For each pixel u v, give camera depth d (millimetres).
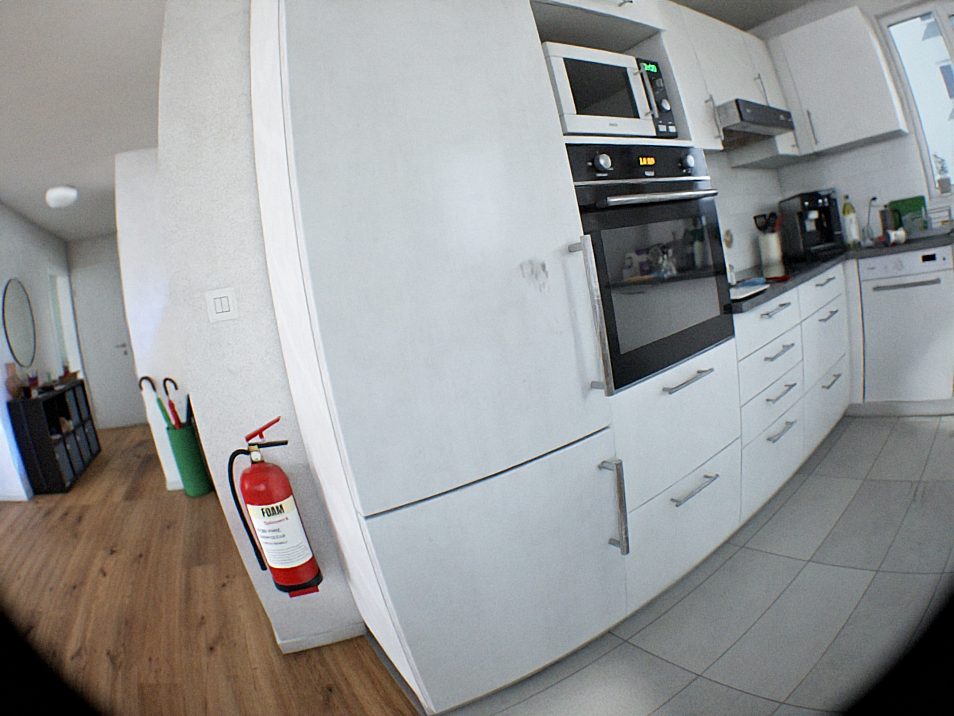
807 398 1668
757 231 2543
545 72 1097
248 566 1180
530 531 948
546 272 1031
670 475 1210
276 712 828
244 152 1340
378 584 834
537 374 994
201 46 1287
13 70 1341
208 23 1299
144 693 722
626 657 993
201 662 1010
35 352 3216
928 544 761
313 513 1309
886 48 1854
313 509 1311
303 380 1051
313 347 855
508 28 1063
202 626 1241
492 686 852
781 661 713
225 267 1286
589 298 1079
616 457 1119
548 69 1210
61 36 1355
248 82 1358
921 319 1579
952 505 834
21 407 2365
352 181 858
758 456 1446
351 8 887
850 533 1112
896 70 1886
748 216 2507
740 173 2520
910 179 1917
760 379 1467
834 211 2154
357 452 806
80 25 1365
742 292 1478
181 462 2669
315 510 1314
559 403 1013
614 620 1038
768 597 1021
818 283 1787
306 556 1139
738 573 1214
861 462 1524
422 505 848
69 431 2960
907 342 1656
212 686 889
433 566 839
